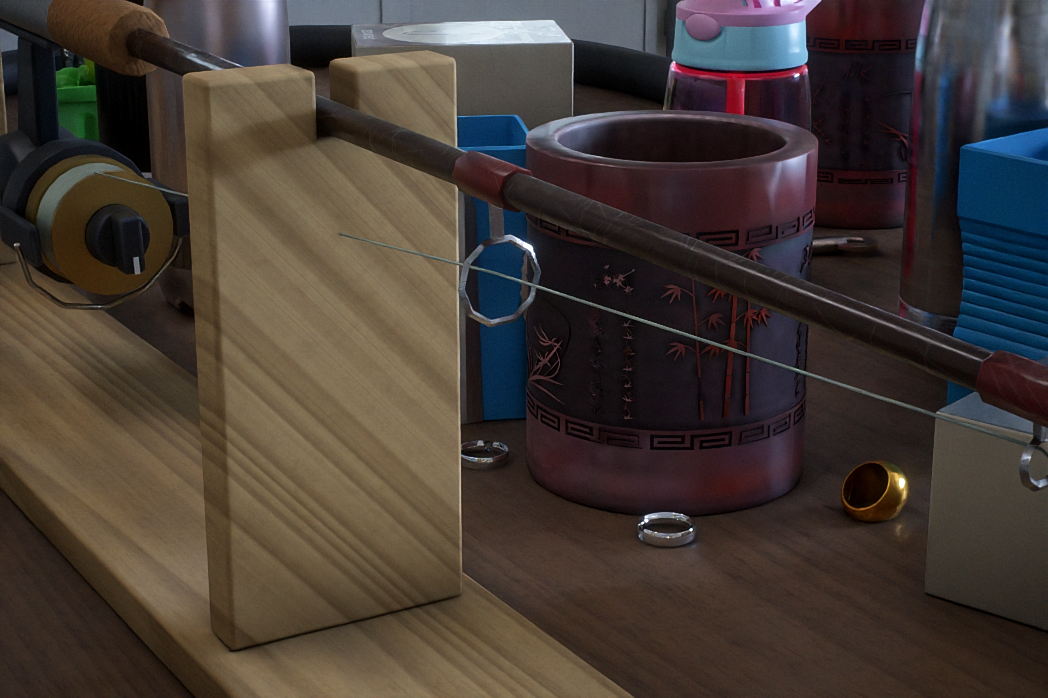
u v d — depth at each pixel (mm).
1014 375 345
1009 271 818
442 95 592
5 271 1015
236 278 573
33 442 779
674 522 738
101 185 772
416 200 596
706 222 714
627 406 738
